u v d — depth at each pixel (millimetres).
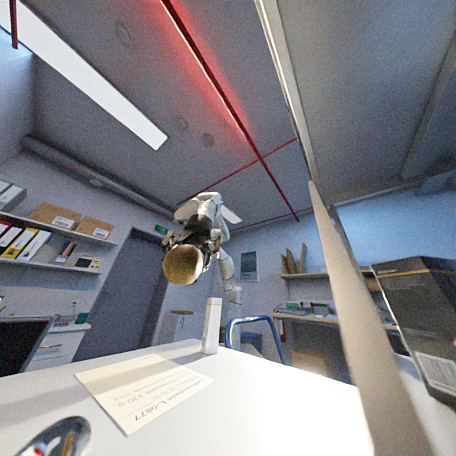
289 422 171
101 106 1368
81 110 1436
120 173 2164
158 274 2919
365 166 338
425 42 177
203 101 1320
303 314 1707
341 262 108
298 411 190
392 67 197
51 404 178
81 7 915
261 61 1082
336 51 187
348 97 228
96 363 287
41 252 1613
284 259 2475
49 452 85
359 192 392
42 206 1536
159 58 1095
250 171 2008
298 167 1909
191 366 297
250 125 1481
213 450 135
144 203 2483
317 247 2487
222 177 2133
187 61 1102
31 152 1747
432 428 95
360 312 73
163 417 169
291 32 176
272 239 3097
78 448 92
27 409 169
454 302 126
